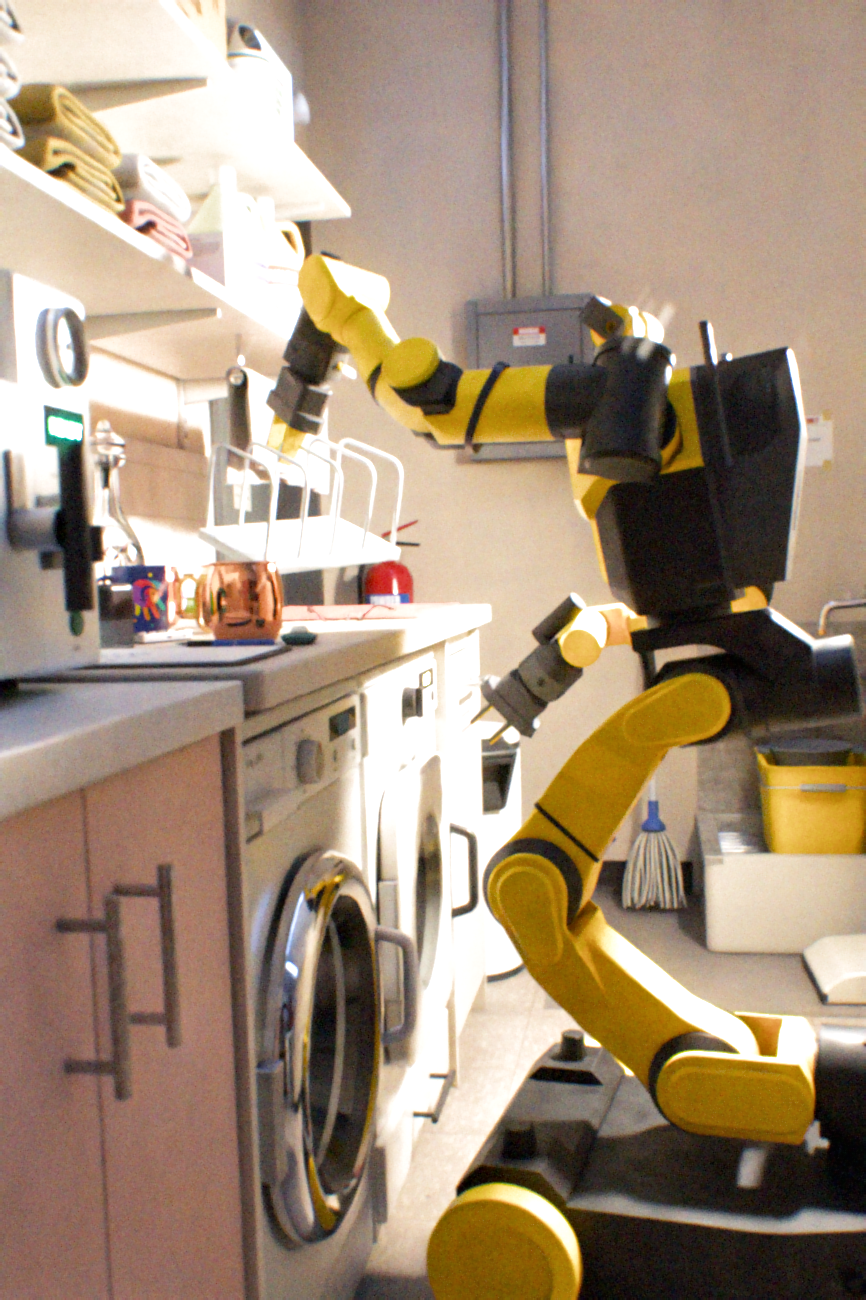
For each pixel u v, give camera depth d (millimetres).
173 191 1923
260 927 1349
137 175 1785
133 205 1789
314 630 1869
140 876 989
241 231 2293
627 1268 1657
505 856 1812
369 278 1819
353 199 3835
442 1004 2222
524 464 3830
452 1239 1660
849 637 1697
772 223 3645
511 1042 2715
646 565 1678
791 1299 1603
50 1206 836
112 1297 931
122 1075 853
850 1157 1720
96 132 1647
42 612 1027
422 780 2052
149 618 1862
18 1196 795
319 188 2553
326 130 3828
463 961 2575
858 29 3557
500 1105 2401
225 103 2074
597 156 3706
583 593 3839
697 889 3872
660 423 1519
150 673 1190
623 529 1673
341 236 3852
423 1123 2186
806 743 3618
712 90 3636
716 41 3621
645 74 3662
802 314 3656
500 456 3752
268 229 2521
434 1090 2298
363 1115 1647
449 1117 2355
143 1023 949
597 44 3675
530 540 3850
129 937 967
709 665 1709
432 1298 1776
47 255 1641
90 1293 894
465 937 2606
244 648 1390
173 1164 1050
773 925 3255
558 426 1559
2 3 1403
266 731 1404
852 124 3584
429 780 2116
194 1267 1095
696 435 1611
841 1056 1717
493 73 3731
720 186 3658
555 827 1808
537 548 3849
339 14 3787
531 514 3842
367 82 3794
